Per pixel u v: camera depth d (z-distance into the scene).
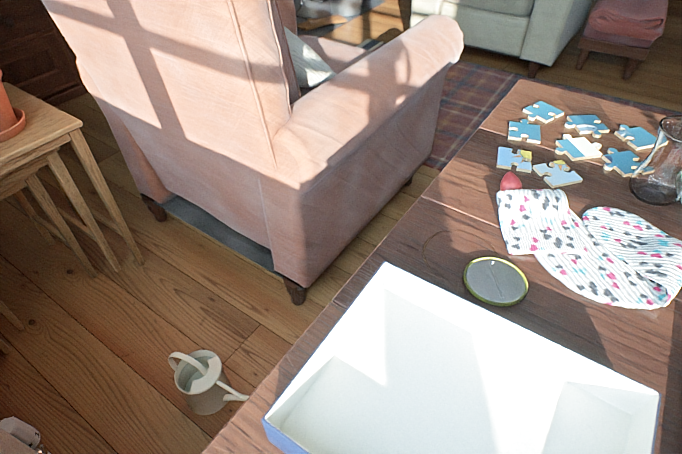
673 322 0.365
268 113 0.788
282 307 1.239
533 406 0.313
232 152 0.944
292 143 0.818
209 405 0.993
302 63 1.091
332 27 2.780
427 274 0.406
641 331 0.359
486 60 2.404
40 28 1.922
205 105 0.855
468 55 2.455
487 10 2.127
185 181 1.239
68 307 1.250
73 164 1.754
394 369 0.335
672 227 0.445
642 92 2.116
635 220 0.448
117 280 1.319
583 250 0.414
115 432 0.997
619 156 0.528
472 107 2.026
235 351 1.141
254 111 0.780
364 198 1.224
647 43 2.047
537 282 0.397
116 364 1.119
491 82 2.204
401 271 0.362
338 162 0.924
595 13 2.057
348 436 0.300
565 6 1.895
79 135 1.023
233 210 1.157
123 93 1.046
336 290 1.280
